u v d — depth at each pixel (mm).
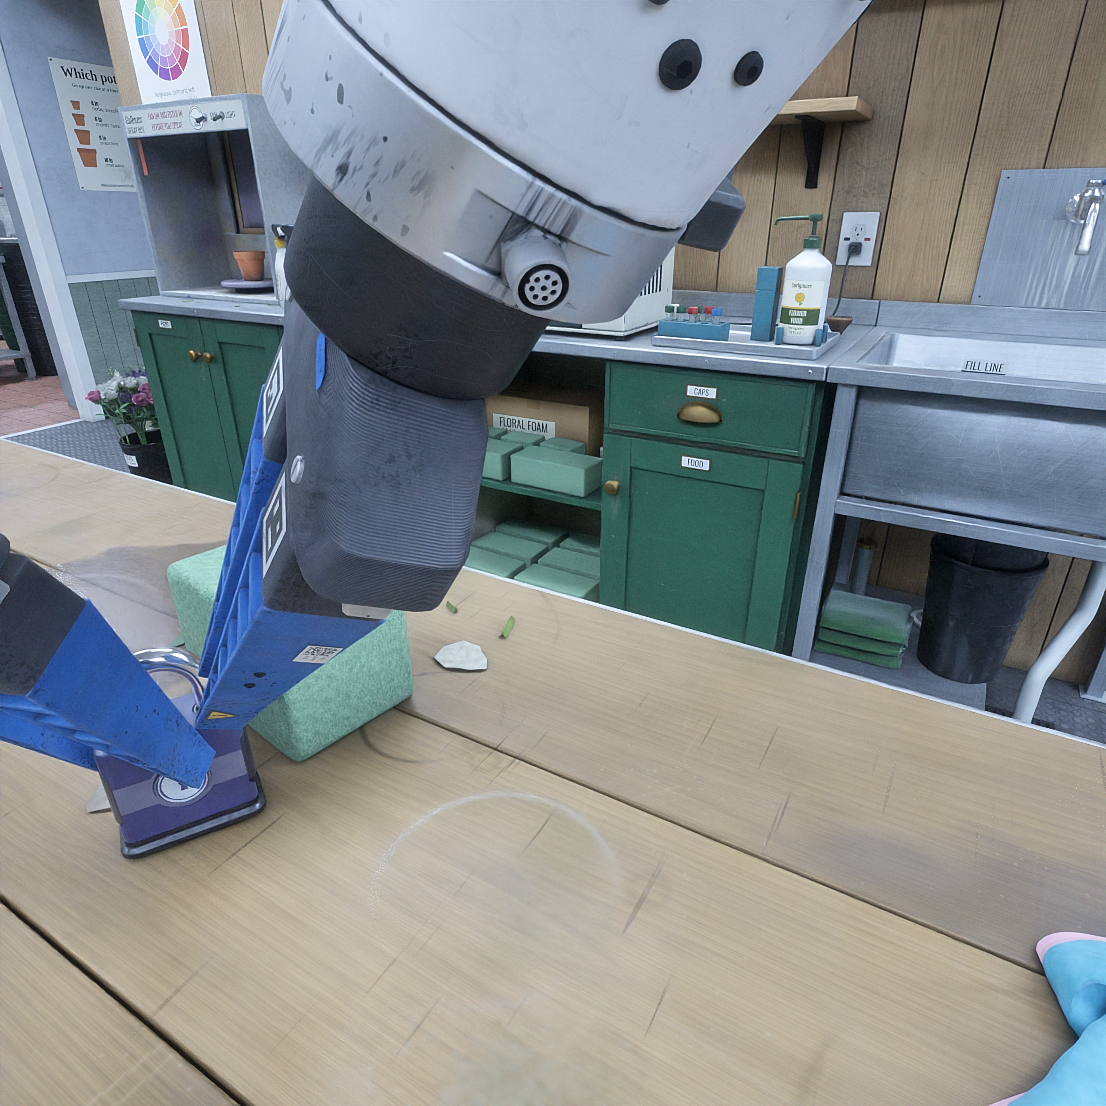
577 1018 240
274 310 2109
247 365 2221
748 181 1853
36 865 296
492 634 457
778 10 93
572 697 398
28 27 3618
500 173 102
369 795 331
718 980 252
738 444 1512
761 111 109
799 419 1433
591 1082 222
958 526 1351
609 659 432
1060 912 276
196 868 295
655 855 300
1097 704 1830
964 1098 218
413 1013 241
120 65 2813
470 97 96
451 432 143
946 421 1331
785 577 1576
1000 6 1491
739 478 1543
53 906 279
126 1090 220
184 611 375
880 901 281
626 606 1835
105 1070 225
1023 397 1208
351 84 100
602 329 1608
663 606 1777
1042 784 337
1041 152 1546
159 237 2426
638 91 96
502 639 452
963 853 301
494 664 427
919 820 317
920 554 1987
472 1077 224
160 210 2410
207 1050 231
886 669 1687
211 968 256
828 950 262
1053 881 288
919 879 289
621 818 319
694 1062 227
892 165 1686
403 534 137
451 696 399
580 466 1808
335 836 310
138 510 648
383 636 365
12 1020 239
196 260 2555
